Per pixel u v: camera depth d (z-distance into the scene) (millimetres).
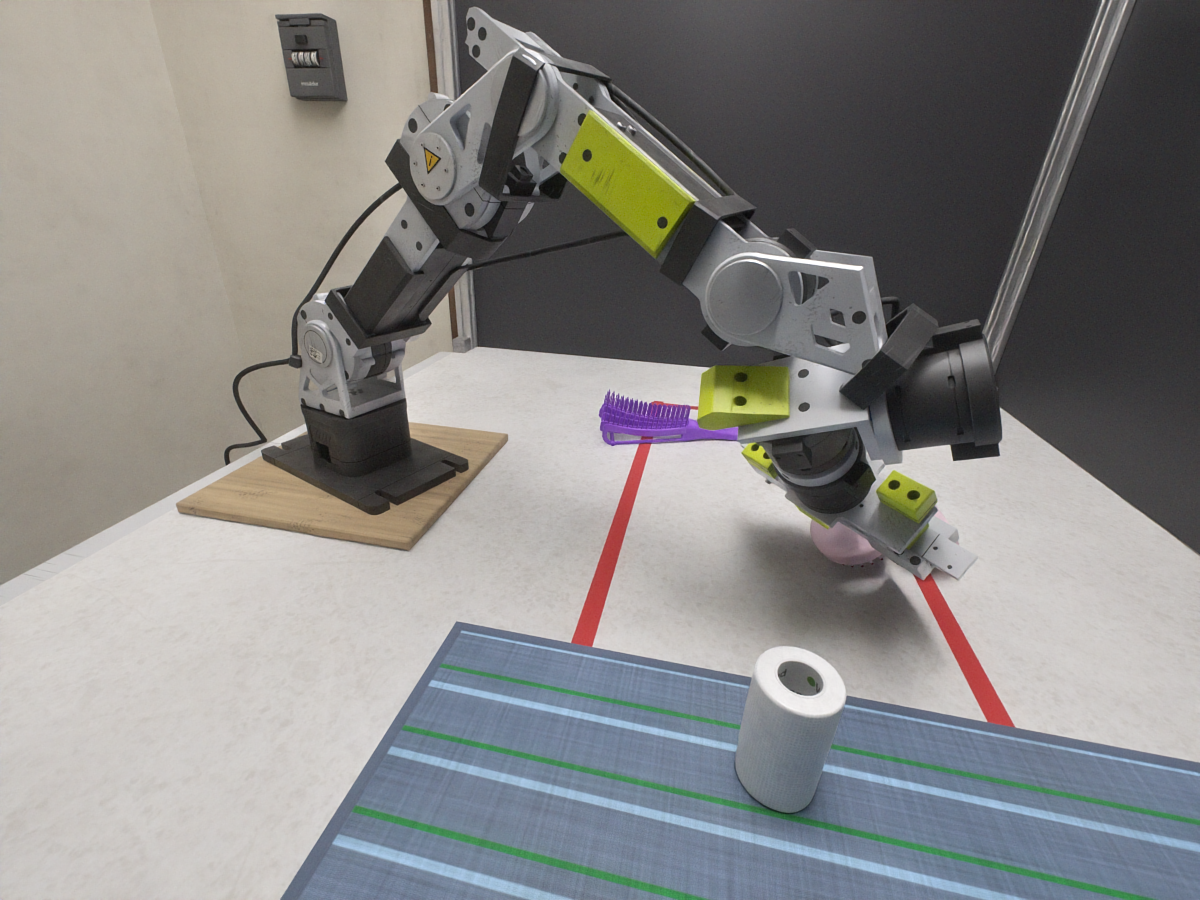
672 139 363
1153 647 402
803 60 811
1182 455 546
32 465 925
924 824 278
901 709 341
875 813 282
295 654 370
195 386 1207
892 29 775
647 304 1016
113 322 1024
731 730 323
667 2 817
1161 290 596
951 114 801
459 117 352
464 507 550
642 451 685
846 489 371
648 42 843
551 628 400
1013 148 803
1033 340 818
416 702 334
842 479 359
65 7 893
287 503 525
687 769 300
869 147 840
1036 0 731
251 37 1007
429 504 532
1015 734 327
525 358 1058
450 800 281
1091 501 604
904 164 839
